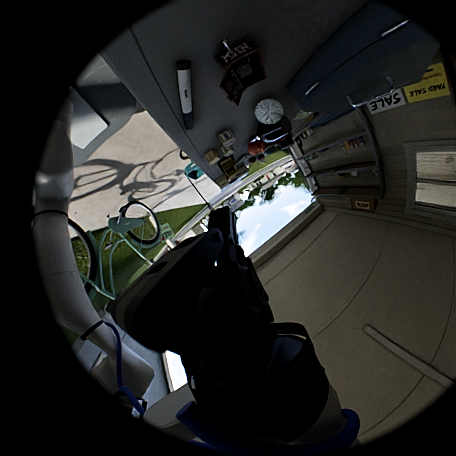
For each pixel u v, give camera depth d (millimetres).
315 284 1206
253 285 62
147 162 402
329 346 425
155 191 840
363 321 464
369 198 1054
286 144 408
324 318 742
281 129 241
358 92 71
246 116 196
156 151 416
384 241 978
